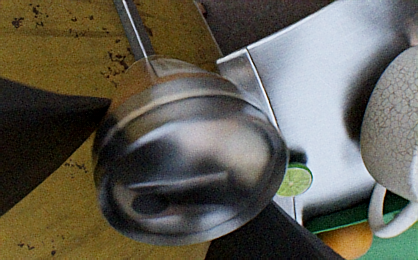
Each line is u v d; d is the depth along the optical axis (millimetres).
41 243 77
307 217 90
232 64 167
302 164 104
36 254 67
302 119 122
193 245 168
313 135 113
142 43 287
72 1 245
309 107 119
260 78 150
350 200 63
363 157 58
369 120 61
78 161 149
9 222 74
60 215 106
